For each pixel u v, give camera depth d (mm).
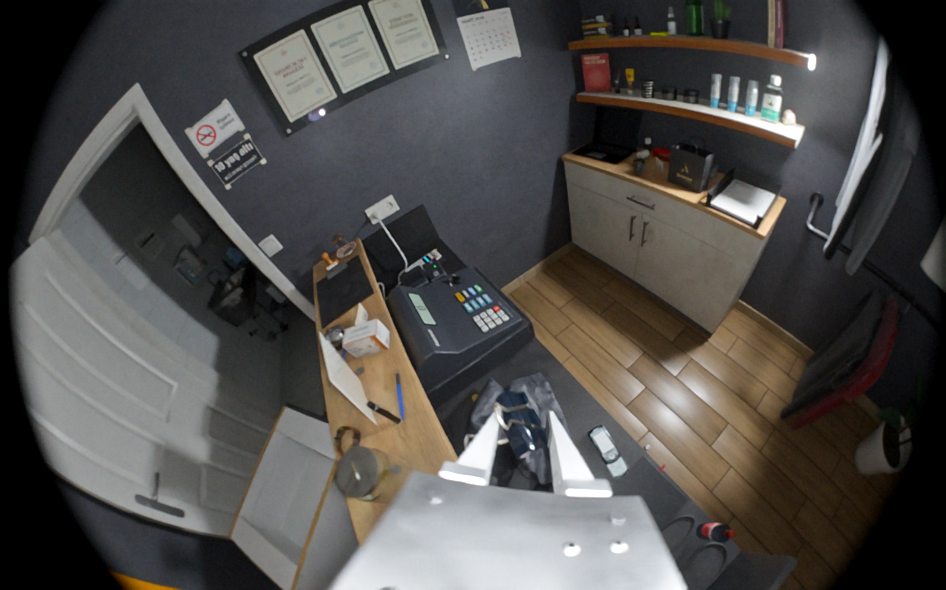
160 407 791
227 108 726
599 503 95
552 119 1478
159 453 657
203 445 912
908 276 364
